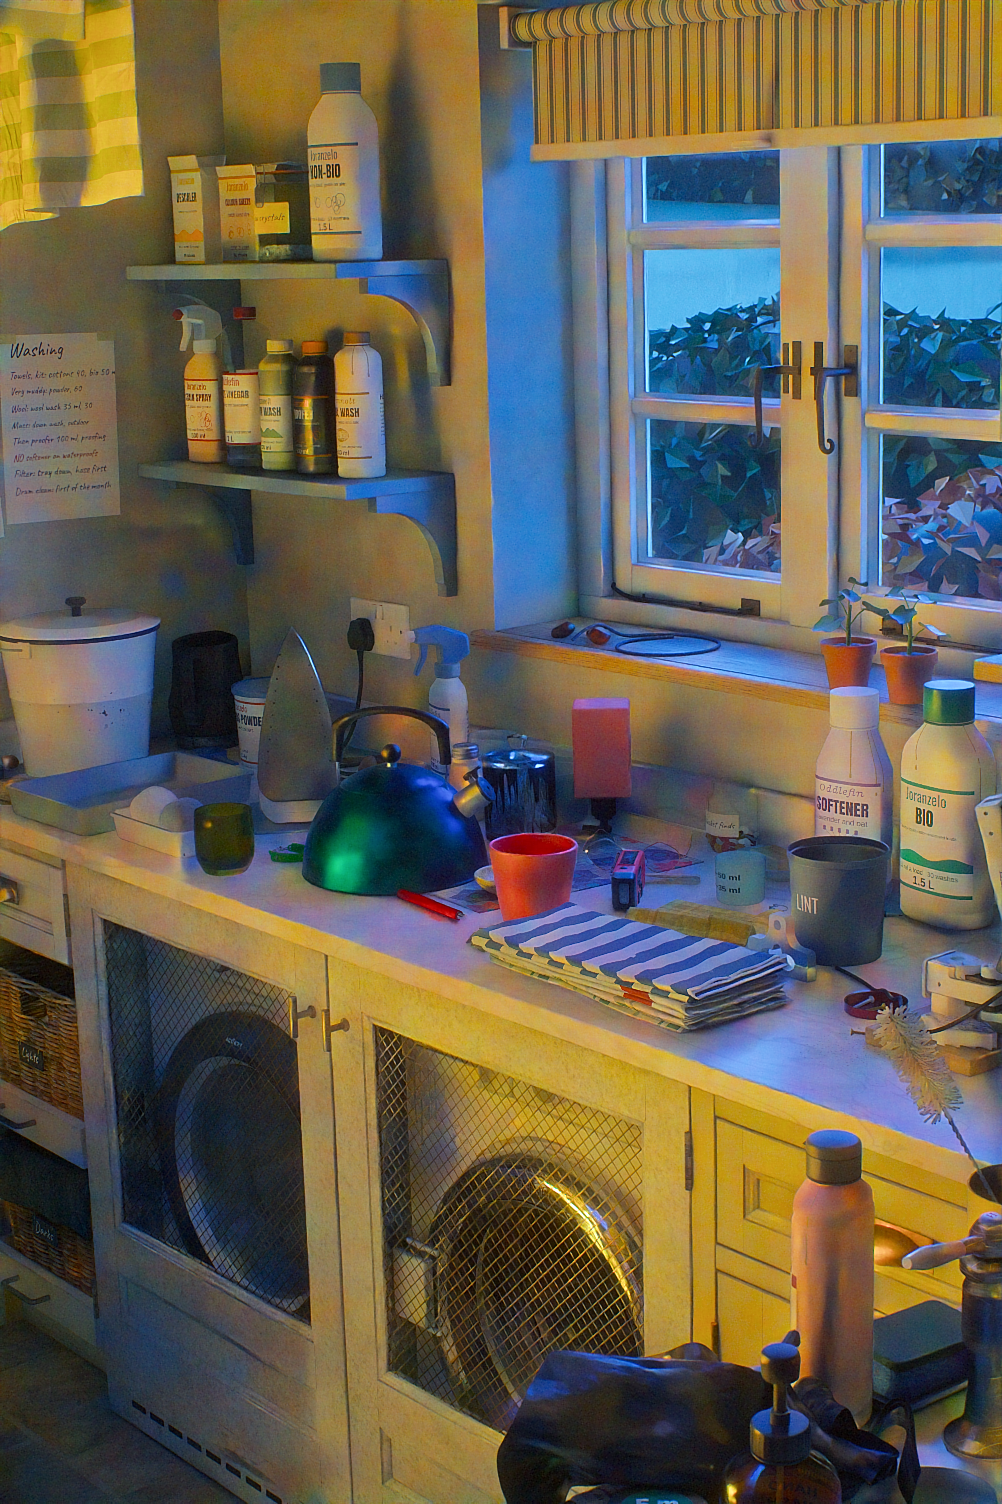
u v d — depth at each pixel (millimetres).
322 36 3629
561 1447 1480
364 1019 2839
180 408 3897
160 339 3852
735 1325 2412
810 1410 1547
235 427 3724
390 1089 2833
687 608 3478
